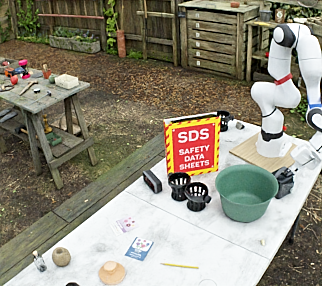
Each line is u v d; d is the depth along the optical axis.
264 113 1.697
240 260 1.249
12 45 7.324
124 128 3.663
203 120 1.561
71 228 2.442
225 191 1.525
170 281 1.190
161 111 3.947
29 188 2.854
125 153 3.257
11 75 3.022
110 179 2.925
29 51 6.666
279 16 4.097
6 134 3.706
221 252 1.291
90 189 2.823
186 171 1.691
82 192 2.794
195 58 4.923
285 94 1.586
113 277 1.191
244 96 4.186
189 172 1.699
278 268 2.029
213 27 4.489
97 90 4.594
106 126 3.713
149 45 5.499
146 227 1.431
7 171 3.088
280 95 1.600
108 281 1.181
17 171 3.080
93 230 1.428
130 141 3.427
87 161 3.173
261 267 1.210
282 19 4.096
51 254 1.316
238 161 1.794
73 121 3.750
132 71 5.140
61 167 3.104
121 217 1.490
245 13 4.101
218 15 4.353
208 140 1.623
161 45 5.351
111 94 4.449
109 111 4.016
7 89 2.793
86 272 1.238
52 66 5.661
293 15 4.954
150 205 1.547
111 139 3.477
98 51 6.150
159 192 1.621
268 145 1.762
